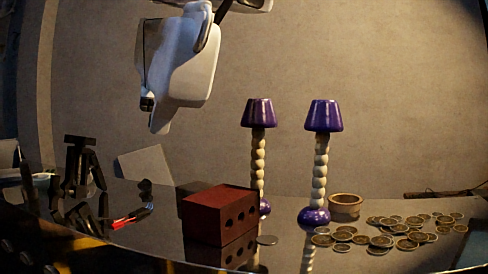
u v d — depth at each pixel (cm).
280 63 129.0
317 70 124.6
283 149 133.1
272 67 130.3
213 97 140.0
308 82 126.4
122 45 152.1
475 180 104.6
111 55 155.0
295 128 130.5
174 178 151.3
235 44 133.9
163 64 20.6
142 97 32.8
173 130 148.1
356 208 34.8
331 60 122.2
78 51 162.7
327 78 123.7
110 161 163.1
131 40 150.1
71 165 36.2
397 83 114.4
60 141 175.5
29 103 165.4
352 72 120.1
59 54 168.4
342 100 122.9
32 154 170.1
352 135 123.2
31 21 159.9
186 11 22.4
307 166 130.7
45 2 154.3
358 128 122.1
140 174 152.5
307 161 130.5
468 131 104.7
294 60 127.0
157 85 21.4
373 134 120.3
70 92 167.7
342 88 122.3
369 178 122.6
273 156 134.8
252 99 35.7
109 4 152.6
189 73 20.1
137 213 34.2
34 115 164.6
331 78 123.2
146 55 28.2
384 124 118.3
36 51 159.1
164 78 19.9
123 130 157.5
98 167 41.4
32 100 164.0
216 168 143.7
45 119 170.9
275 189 136.3
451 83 105.5
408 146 115.7
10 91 191.8
